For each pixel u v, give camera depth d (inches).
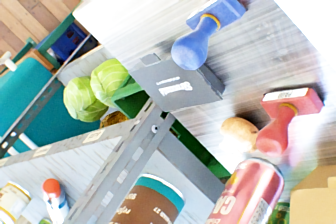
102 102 57.99
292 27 18.32
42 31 98.91
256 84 21.70
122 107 47.72
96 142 32.58
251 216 23.73
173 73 22.85
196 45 17.81
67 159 37.36
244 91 22.46
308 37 18.13
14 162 45.72
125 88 45.85
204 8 19.03
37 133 74.17
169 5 20.75
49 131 75.27
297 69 19.78
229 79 22.37
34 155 41.99
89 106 57.57
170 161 29.42
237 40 20.29
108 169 27.30
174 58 18.25
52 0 89.36
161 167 30.44
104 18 23.60
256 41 19.80
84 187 40.06
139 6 21.73
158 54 23.60
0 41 111.10
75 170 38.22
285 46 19.20
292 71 20.01
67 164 38.14
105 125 62.66
